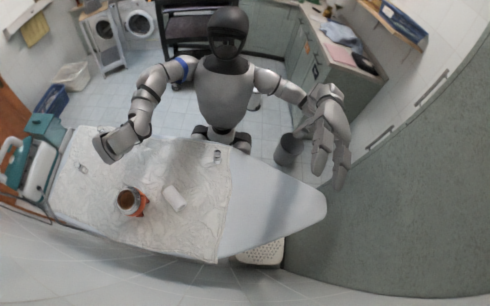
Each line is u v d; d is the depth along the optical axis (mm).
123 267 579
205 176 624
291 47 2016
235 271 1042
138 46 2270
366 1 830
